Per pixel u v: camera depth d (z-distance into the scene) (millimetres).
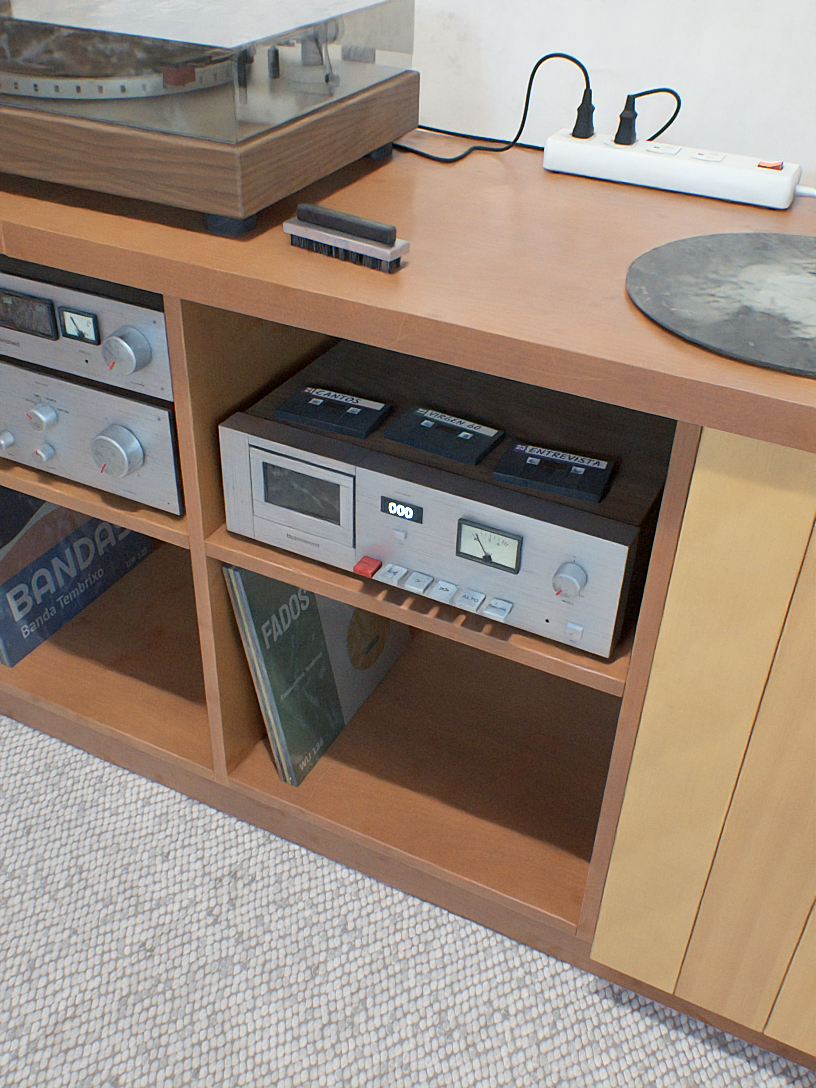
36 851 1365
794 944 1018
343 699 1407
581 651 1007
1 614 1460
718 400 760
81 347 1098
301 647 1303
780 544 809
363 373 1167
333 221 917
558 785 1348
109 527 1623
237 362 1096
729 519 818
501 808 1315
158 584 1657
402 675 1505
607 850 1099
